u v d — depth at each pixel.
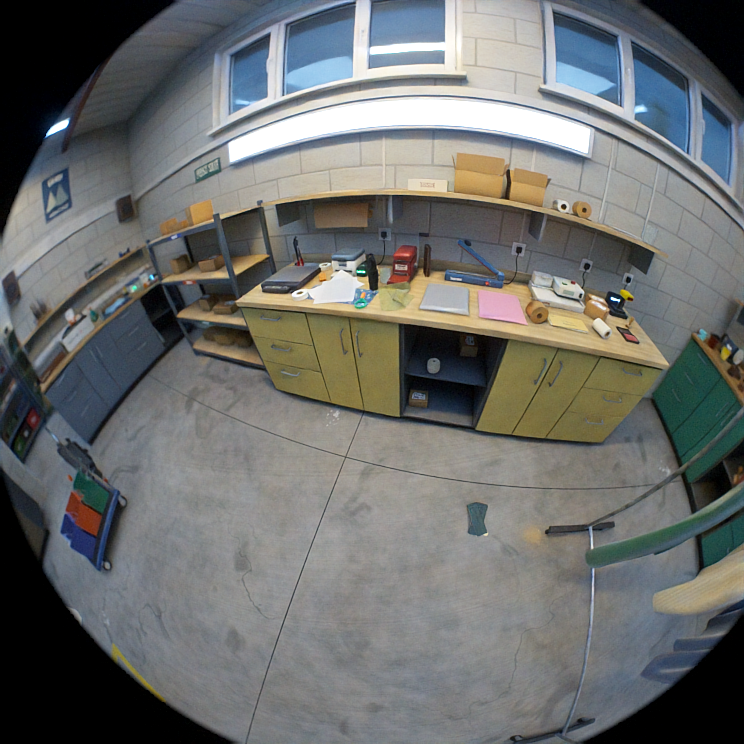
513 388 1.245
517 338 1.028
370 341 1.246
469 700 0.331
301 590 0.822
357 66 0.789
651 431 1.497
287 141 1.088
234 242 1.712
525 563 0.944
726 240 0.640
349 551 1.030
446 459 1.488
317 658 0.524
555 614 0.666
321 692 0.348
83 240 0.862
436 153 1.100
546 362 1.056
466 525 1.155
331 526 1.131
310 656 0.526
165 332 2.400
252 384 1.928
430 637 0.670
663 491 1.051
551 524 1.098
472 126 0.917
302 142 1.119
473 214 1.298
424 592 0.870
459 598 0.835
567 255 1.293
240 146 1.099
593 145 0.801
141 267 1.885
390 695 0.382
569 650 0.452
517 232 1.299
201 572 0.730
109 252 1.313
